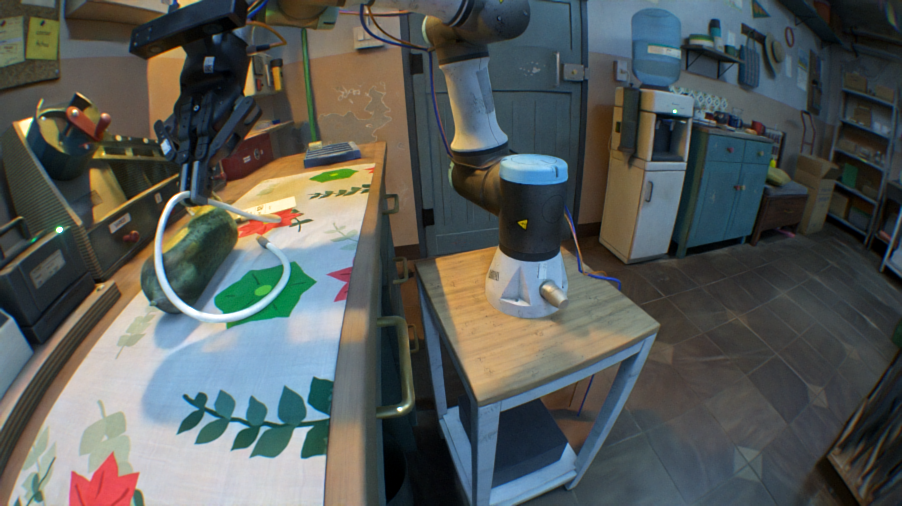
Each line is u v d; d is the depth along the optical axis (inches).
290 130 55.04
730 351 39.12
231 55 9.14
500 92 59.47
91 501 2.16
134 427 4.04
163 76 20.97
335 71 51.78
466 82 16.06
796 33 56.16
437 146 62.60
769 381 31.67
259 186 20.77
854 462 10.91
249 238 12.50
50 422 3.04
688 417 31.33
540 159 15.63
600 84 60.70
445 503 26.88
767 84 65.17
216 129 9.58
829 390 24.97
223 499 3.34
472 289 19.96
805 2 40.13
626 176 60.24
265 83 39.83
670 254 67.96
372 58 51.98
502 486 23.56
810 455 18.73
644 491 24.59
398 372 26.82
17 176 5.56
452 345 15.78
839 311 38.13
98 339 6.26
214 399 5.16
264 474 3.92
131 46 6.27
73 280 6.56
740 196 59.35
